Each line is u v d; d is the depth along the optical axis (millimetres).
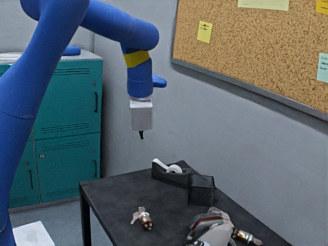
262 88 866
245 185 997
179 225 826
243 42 910
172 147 1383
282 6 752
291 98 781
